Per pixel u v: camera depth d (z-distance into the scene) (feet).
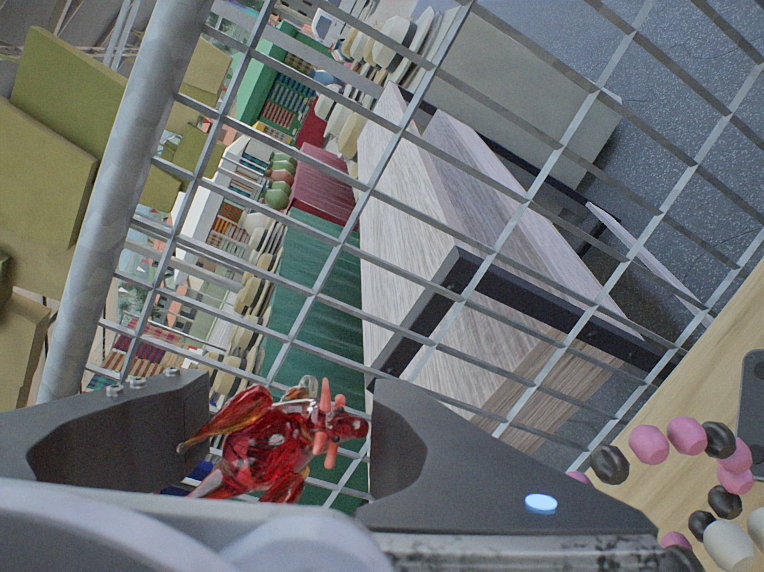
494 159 3.546
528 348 1.804
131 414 0.360
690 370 1.049
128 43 20.743
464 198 2.939
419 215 1.263
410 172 2.338
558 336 1.758
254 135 1.129
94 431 0.325
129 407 0.358
